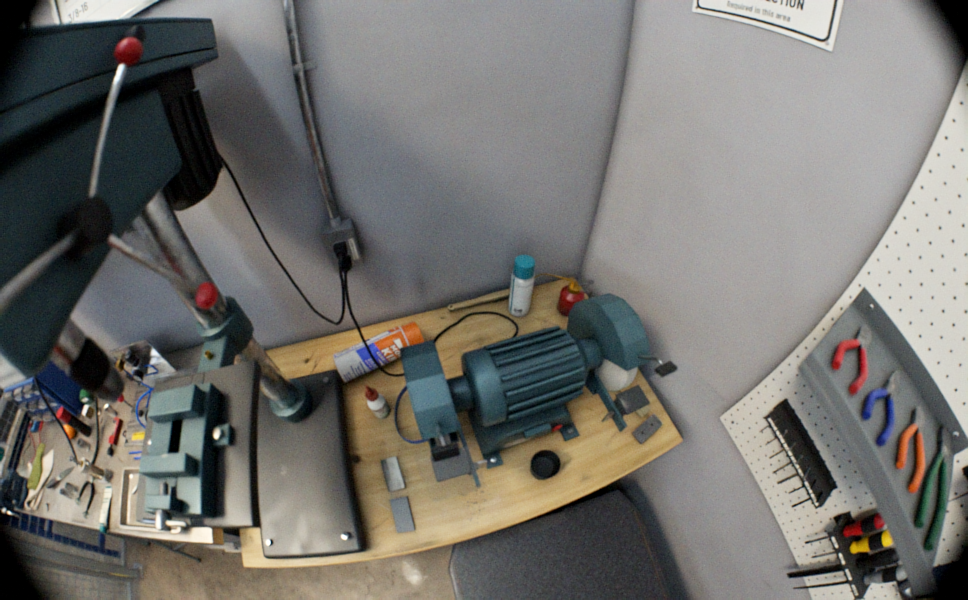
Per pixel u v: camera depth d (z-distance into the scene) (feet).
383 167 2.095
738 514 1.697
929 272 0.425
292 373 2.707
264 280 2.347
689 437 2.319
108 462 1.356
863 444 0.418
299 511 1.739
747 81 1.137
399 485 2.069
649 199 2.313
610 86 2.109
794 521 1.118
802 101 0.872
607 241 3.028
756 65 1.028
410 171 2.190
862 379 0.547
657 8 1.435
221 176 1.628
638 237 2.571
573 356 1.899
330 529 1.686
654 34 1.590
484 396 1.764
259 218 1.973
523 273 2.821
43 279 0.259
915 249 0.484
